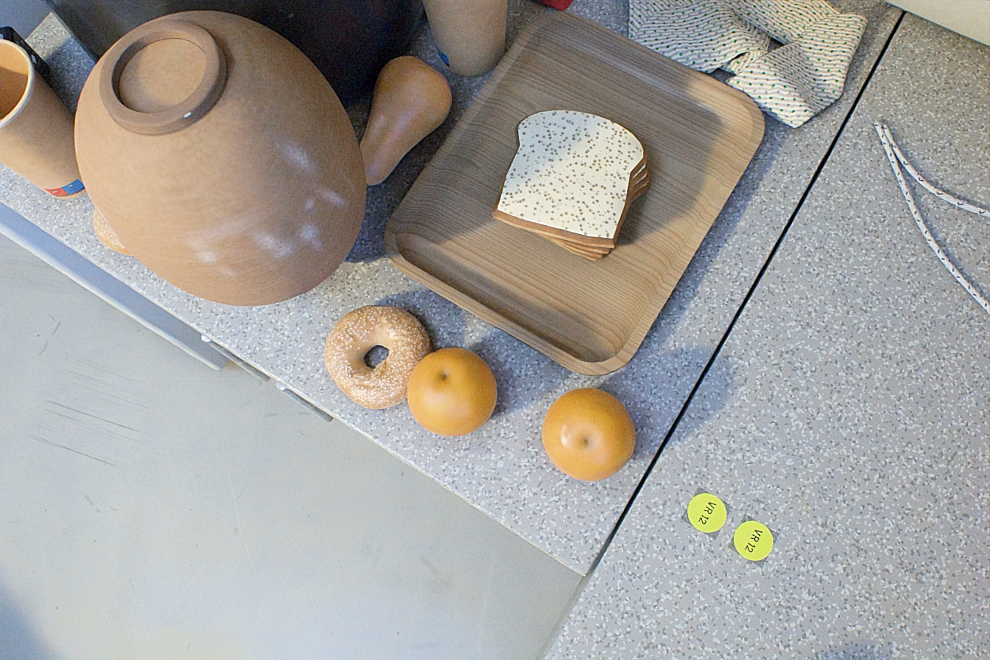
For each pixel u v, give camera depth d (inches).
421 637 56.26
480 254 25.80
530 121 24.96
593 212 23.91
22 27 30.85
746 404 23.96
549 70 27.72
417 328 24.35
